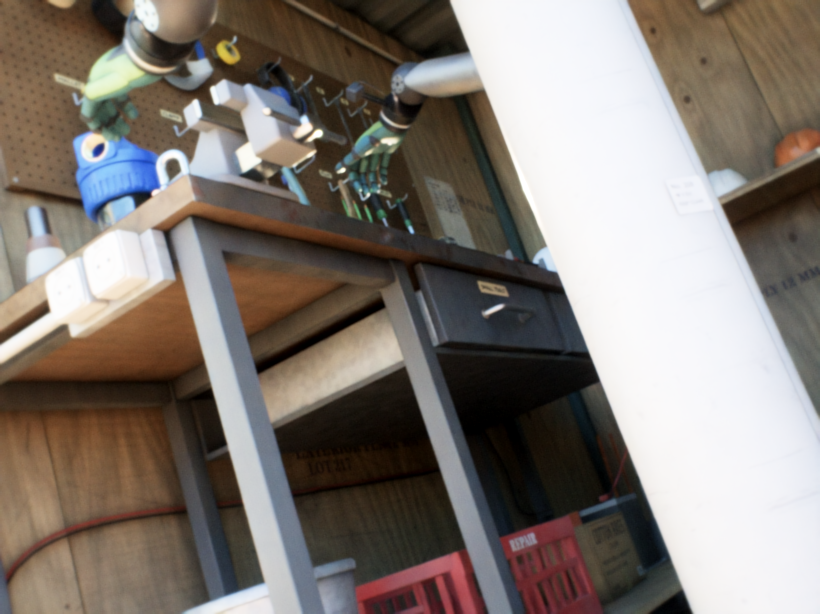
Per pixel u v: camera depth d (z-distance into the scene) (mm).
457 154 3610
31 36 1849
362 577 2019
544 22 775
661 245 713
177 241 1079
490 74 819
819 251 3095
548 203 774
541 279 1879
